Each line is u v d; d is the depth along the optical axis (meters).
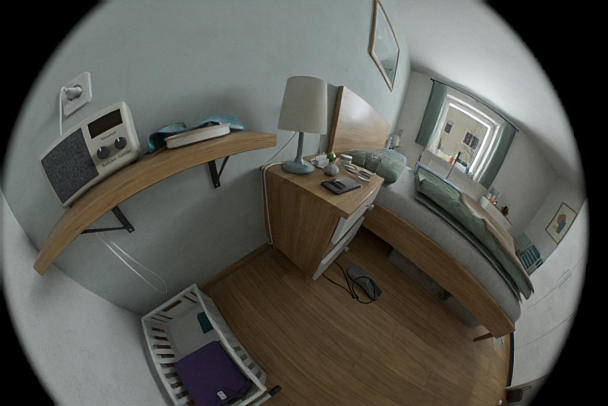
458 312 0.457
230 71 0.201
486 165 0.711
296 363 0.426
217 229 0.521
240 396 0.227
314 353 0.463
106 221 0.160
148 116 0.144
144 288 0.333
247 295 0.653
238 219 0.582
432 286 0.680
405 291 0.680
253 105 0.322
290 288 0.707
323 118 0.315
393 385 0.280
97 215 0.054
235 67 0.199
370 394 0.275
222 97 0.246
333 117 0.601
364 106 0.652
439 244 0.484
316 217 0.406
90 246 0.121
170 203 0.317
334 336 0.522
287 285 0.719
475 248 0.342
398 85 0.890
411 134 1.726
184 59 0.105
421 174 0.767
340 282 0.745
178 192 0.322
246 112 0.325
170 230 0.356
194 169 0.325
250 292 0.667
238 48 0.156
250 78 0.249
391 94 0.904
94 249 0.135
